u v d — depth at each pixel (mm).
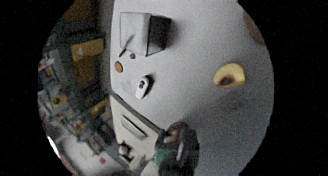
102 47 1630
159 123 407
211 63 186
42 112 2938
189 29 175
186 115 299
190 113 286
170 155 134
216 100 218
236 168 137
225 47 154
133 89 385
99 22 1483
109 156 4345
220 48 161
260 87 141
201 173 229
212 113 242
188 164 112
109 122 4645
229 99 197
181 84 254
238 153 164
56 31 814
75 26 1270
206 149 309
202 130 292
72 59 1609
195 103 258
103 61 2030
